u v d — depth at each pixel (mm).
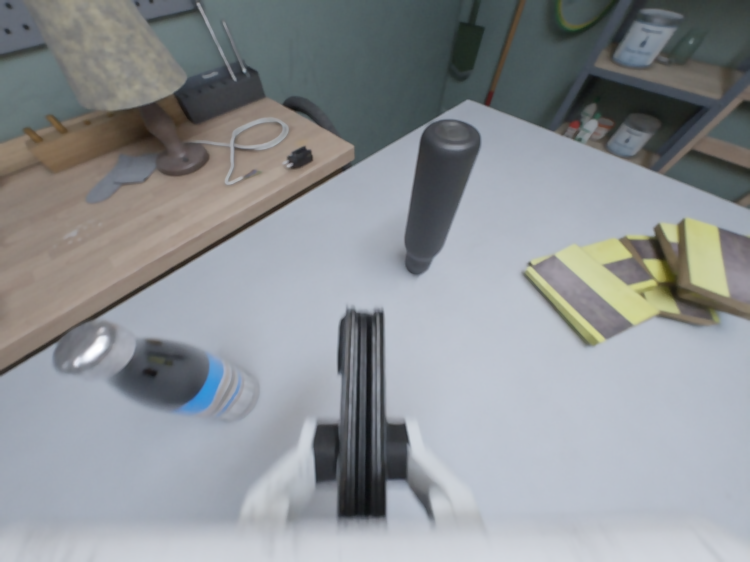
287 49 1067
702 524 64
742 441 356
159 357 223
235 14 888
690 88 962
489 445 361
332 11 1101
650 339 439
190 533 64
